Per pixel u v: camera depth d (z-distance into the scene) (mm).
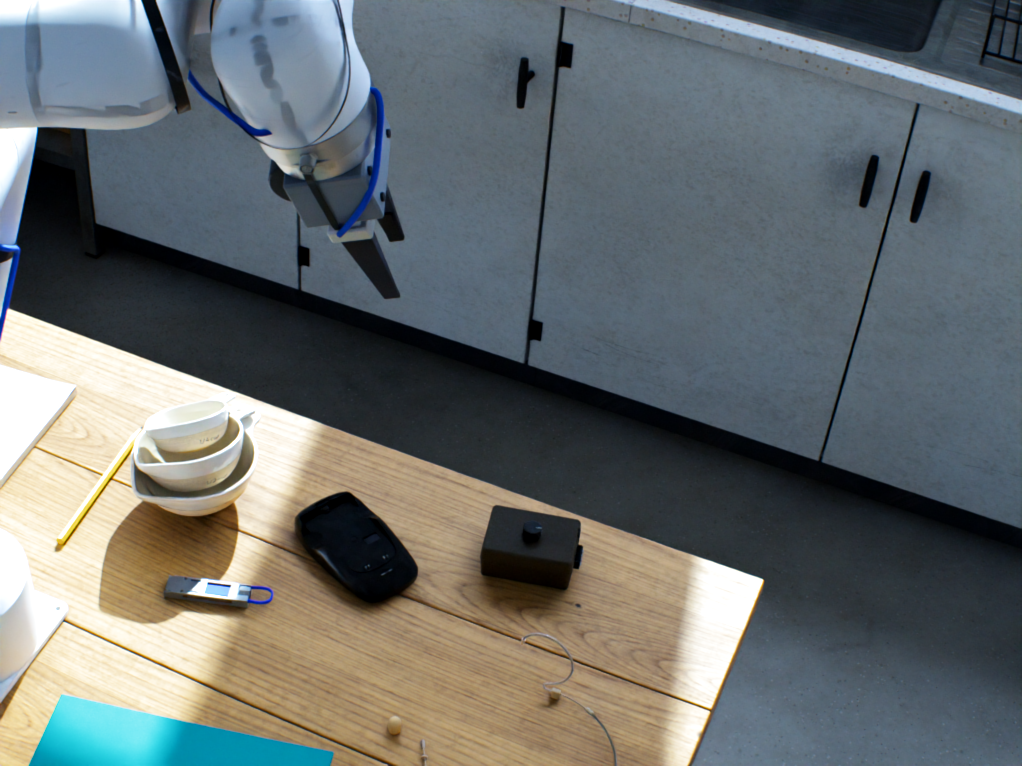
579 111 2360
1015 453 2398
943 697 2311
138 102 766
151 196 2881
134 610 1158
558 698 1123
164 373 1392
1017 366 2298
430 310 2755
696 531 2575
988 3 2332
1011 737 2252
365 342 2921
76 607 1155
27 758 1035
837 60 2095
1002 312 2252
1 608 1051
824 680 2326
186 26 789
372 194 855
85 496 1254
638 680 1145
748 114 2236
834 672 2341
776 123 2225
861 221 2265
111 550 1207
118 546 1212
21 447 1283
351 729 1086
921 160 2158
